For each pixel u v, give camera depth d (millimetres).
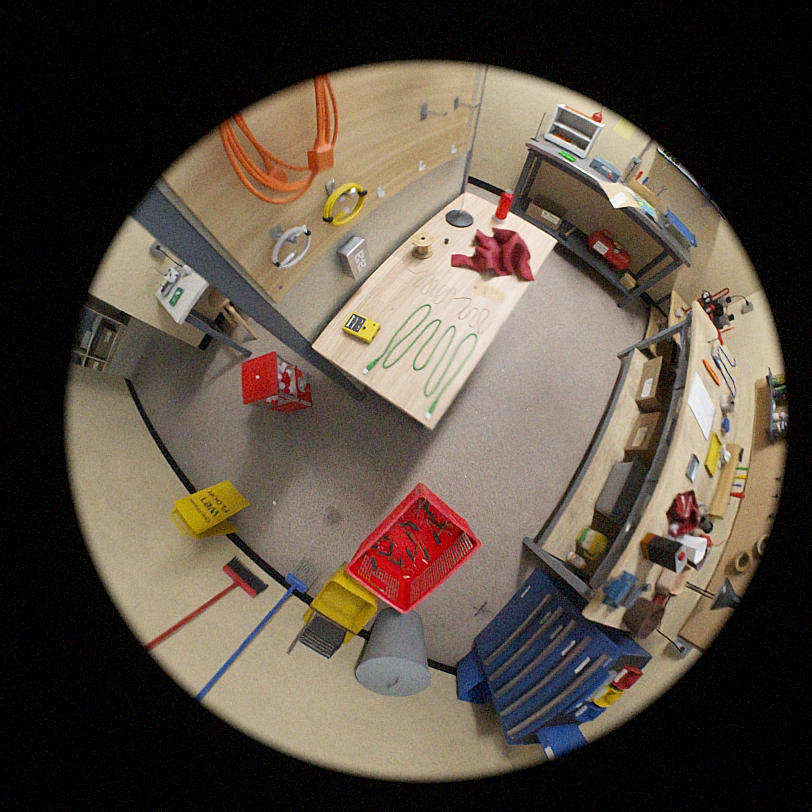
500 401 1614
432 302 718
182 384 1556
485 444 1587
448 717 846
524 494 1564
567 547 1297
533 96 614
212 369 1576
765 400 525
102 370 1421
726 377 761
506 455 1584
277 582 1356
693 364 749
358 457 1556
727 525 588
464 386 1616
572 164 860
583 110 534
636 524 765
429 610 1470
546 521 1551
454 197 788
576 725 454
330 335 700
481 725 811
